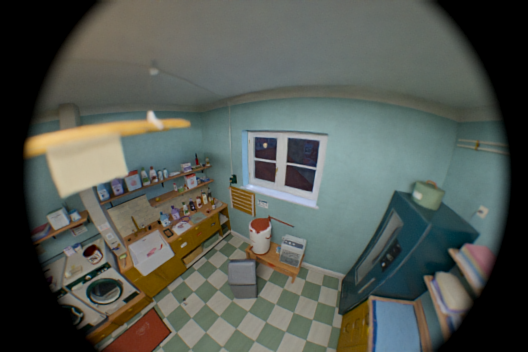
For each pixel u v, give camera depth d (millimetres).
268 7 248
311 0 196
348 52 449
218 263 1976
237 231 2603
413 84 467
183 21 253
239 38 435
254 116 1584
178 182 1982
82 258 448
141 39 252
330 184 1367
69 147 216
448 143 542
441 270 351
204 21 285
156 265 1150
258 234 1635
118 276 690
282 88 1209
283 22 326
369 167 1094
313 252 1770
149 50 346
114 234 874
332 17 253
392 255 685
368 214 1212
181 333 750
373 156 1043
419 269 473
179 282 1456
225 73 839
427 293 403
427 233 434
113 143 448
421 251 464
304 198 1723
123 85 558
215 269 1846
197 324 928
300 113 1295
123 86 571
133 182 1158
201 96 1392
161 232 1484
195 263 1885
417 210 590
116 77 421
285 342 824
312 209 1574
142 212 1419
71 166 239
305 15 272
